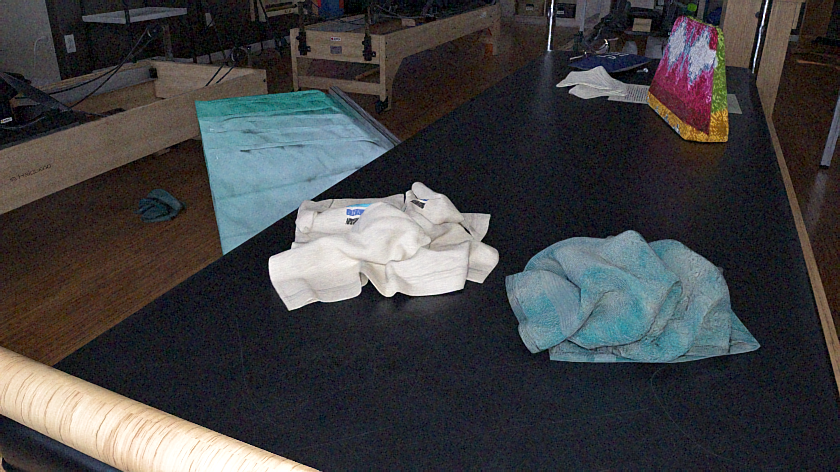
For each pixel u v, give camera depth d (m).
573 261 0.569
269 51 5.884
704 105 1.151
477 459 0.451
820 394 0.516
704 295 0.548
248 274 0.693
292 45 3.954
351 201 0.879
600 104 1.425
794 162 3.120
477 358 0.560
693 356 0.556
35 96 1.871
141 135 2.138
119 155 2.065
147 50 4.721
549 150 1.109
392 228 0.687
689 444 0.464
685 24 1.266
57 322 1.744
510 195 0.913
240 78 2.574
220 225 1.272
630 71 1.795
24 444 0.476
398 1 4.808
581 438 0.470
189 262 2.081
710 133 1.155
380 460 0.449
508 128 1.232
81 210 2.462
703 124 1.155
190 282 0.676
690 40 1.222
